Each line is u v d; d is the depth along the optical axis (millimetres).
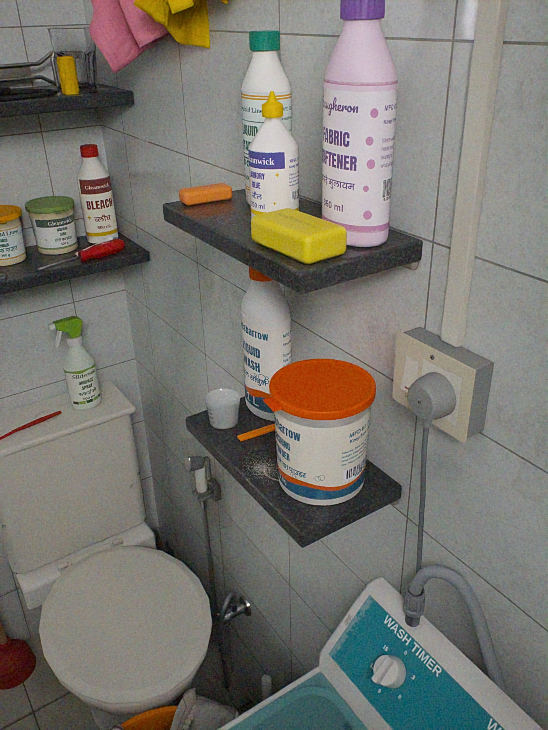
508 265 658
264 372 1014
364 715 861
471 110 629
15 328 1575
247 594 1568
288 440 846
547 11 554
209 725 1277
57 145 1466
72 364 1570
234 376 1281
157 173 1314
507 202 638
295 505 880
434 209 720
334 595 1186
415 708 816
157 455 1870
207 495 1499
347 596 1145
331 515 862
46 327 1616
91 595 1558
